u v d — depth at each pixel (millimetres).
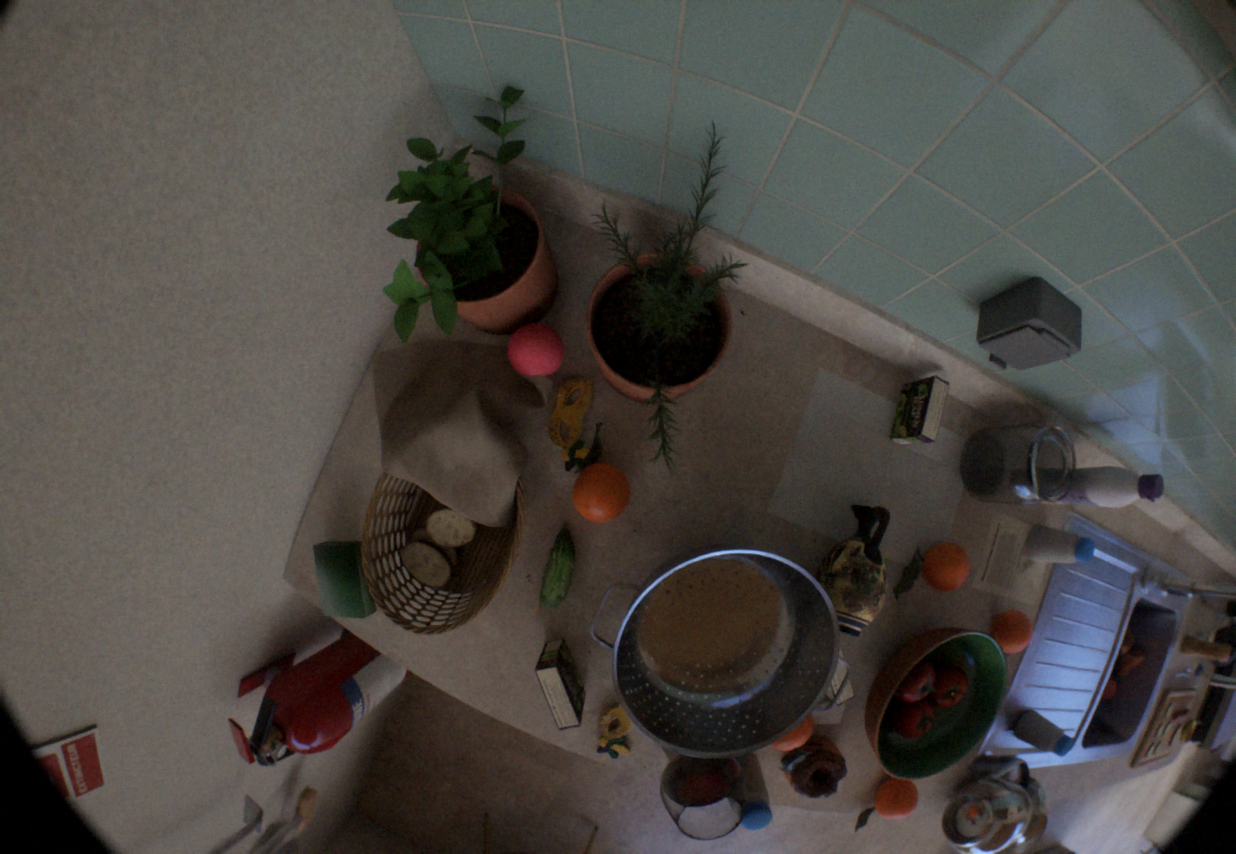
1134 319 229
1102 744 362
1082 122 148
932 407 455
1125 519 483
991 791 313
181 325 236
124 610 192
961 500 498
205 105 184
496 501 430
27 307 98
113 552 186
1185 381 225
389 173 414
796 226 395
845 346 545
